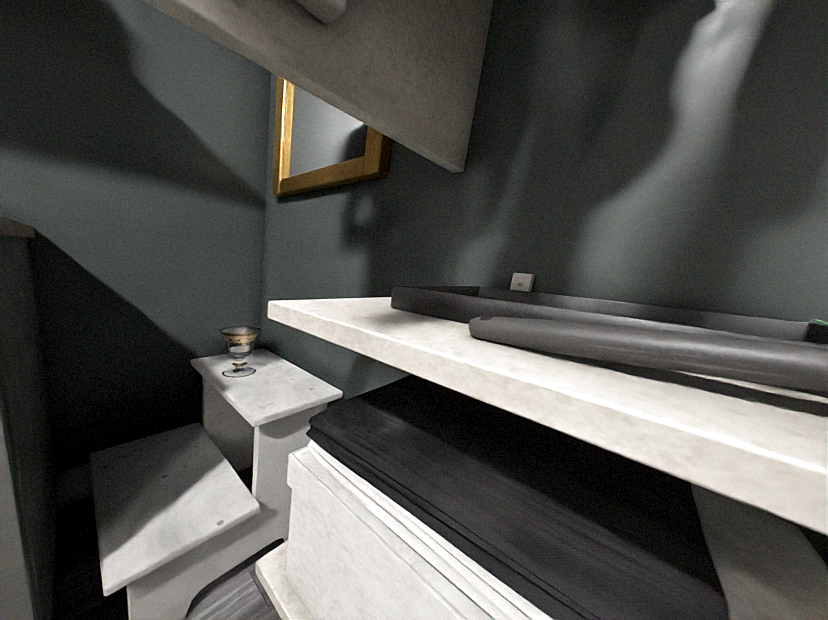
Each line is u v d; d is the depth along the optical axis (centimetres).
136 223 70.9
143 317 76.2
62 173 60.8
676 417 9.3
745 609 17.7
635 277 32.7
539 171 38.6
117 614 52.5
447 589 17.4
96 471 60.6
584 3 34.2
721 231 28.2
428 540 19.1
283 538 67.1
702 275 29.2
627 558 15.7
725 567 20.4
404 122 34.6
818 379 9.4
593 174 34.7
